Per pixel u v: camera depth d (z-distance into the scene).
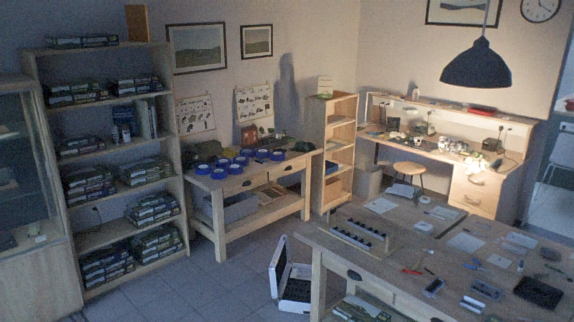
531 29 3.585
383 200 2.863
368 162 4.755
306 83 4.501
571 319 1.778
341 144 4.291
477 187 3.609
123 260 3.204
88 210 3.200
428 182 4.701
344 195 4.502
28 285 2.638
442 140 4.035
